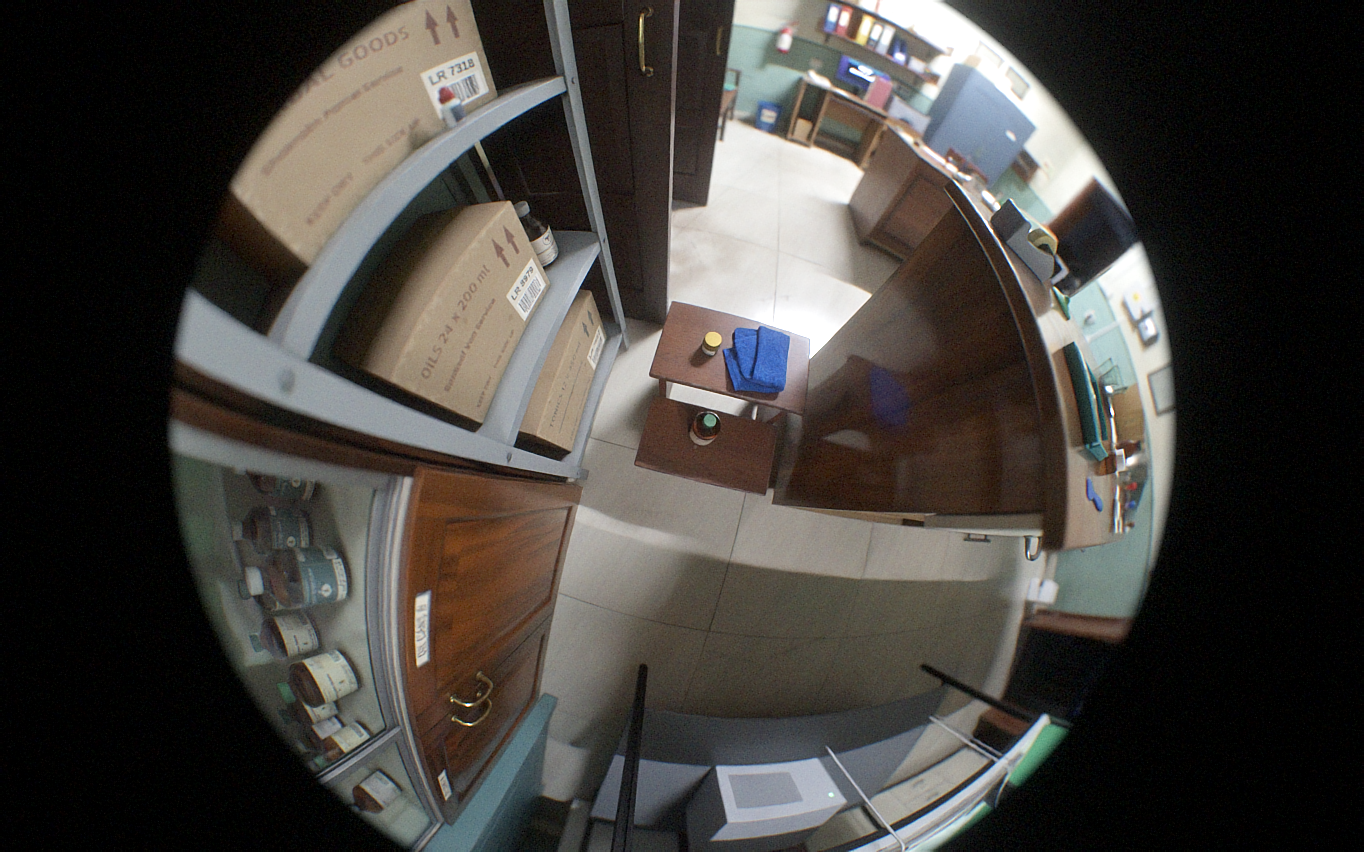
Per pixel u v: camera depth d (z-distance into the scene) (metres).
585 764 0.623
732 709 0.744
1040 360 0.115
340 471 0.144
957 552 0.894
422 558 0.228
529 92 0.159
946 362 0.281
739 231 1.295
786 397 0.656
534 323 0.489
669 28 0.143
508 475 0.480
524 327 0.478
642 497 0.958
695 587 0.885
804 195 1.452
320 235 0.078
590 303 0.719
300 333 0.078
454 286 0.279
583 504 0.945
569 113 0.264
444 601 0.268
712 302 1.160
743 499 0.965
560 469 0.699
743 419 0.837
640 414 1.031
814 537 0.931
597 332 0.837
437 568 0.254
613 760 0.495
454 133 0.123
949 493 0.241
